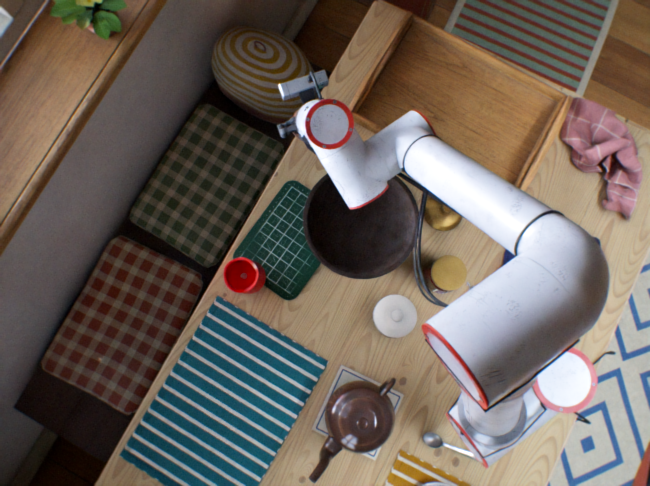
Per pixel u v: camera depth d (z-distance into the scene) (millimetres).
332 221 1165
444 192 769
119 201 1457
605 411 1836
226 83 1458
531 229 640
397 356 1134
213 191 1483
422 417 1112
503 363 544
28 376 1459
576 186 1200
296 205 1190
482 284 600
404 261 1171
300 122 880
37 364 1474
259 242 1176
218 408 1114
